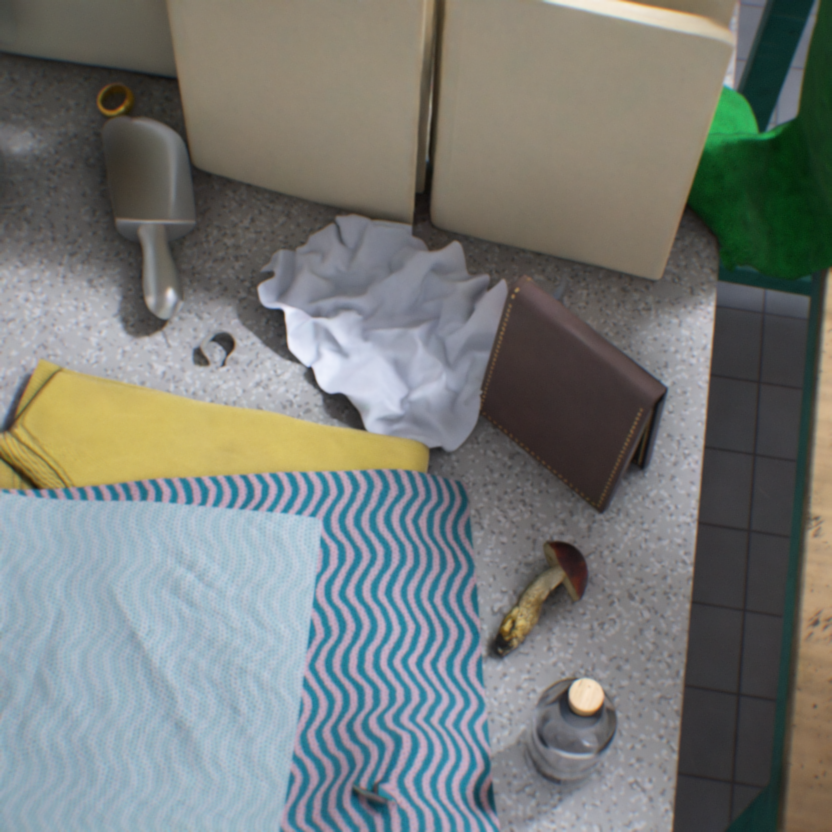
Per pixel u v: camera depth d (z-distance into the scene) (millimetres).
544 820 789
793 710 834
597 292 929
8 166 955
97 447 854
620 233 901
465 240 943
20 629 803
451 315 899
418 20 782
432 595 831
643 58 770
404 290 904
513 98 821
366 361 900
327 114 871
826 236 953
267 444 855
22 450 853
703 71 767
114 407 866
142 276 923
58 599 809
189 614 803
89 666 792
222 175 956
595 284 932
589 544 857
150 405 867
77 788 767
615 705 817
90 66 992
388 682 798
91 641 797
